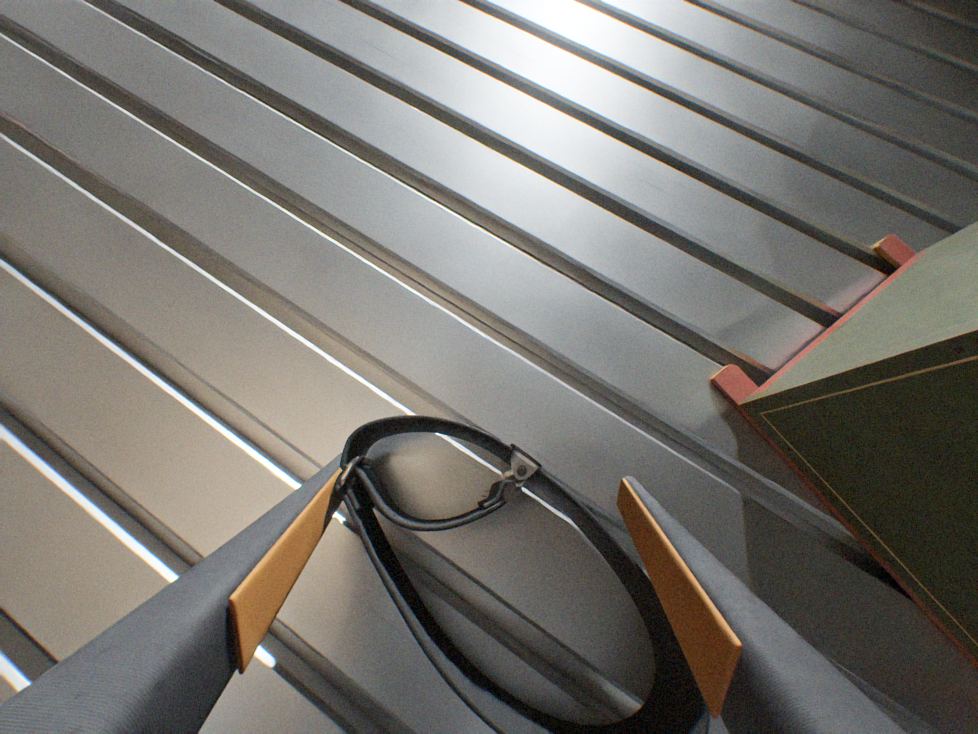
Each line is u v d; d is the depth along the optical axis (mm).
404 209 171
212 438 135
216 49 200
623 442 141
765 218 179
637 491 115
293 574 89
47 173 169
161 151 176
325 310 153
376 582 123
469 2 228
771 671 61
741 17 230
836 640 123
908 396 95
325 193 172
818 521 140
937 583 116
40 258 155
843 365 109
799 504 138
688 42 220
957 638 121
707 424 145
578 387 160
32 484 128
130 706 50
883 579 141
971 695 120
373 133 185
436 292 169
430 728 111
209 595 67
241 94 190
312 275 158
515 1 224
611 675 117
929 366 88
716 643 71
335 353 160
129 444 133
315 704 112
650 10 227
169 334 147
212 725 109
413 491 132
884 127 203
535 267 164
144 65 194
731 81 209
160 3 210
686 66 211
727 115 201
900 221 182
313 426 138
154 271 156
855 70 221
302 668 120
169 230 176
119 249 158
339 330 151
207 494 129
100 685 51
